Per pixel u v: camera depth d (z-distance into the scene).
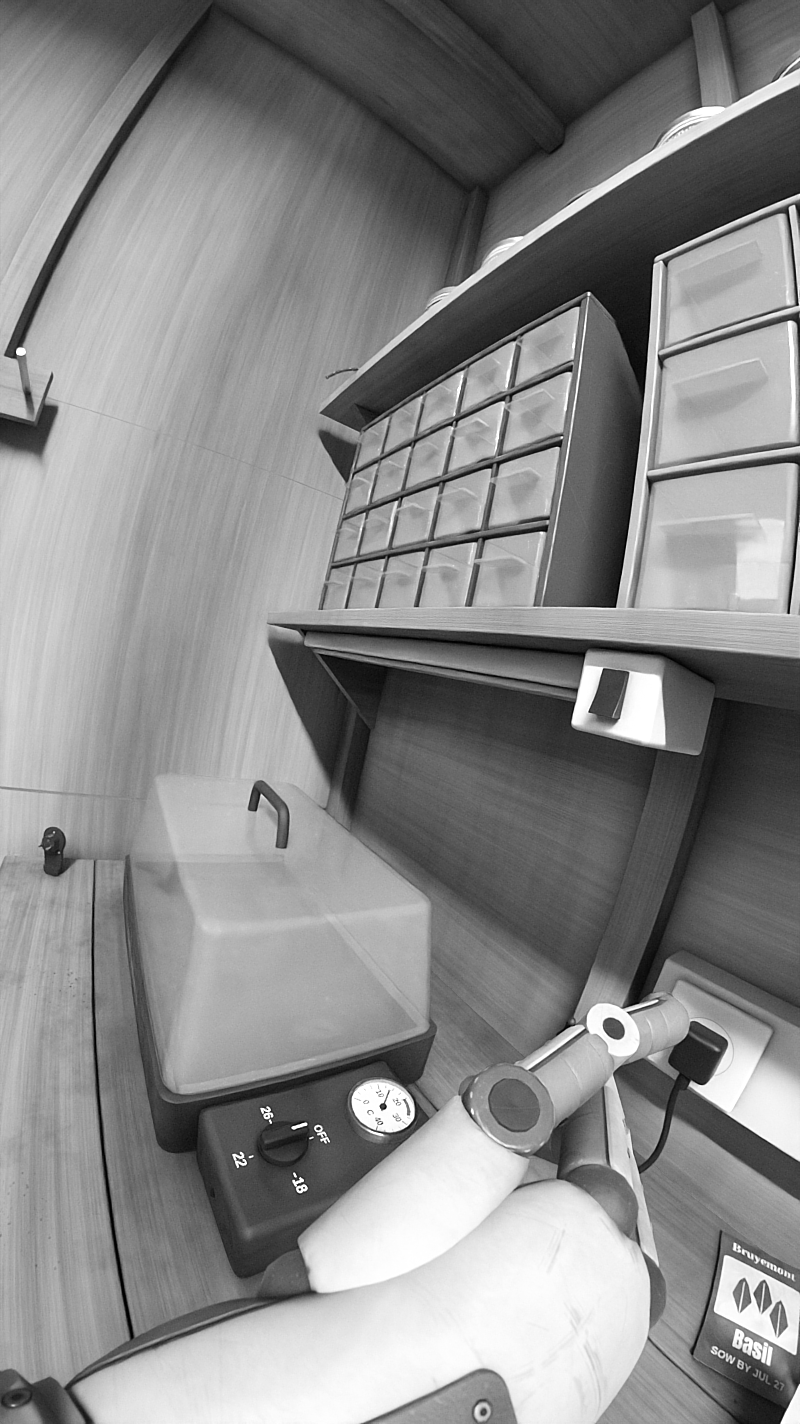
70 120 0.408
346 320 0.742
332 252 0.696
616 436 0.342
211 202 0.564
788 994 0.280
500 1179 0.065
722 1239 0.209
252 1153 0.223
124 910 0.511
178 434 0.636
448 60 0.521
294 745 0.838
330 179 0.655
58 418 0.538
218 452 0.675
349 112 0.632
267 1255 0.178
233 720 0.768
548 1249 0.050
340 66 0.559
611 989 0.375
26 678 0.580
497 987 0.529
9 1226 0.157
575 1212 0.057
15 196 0.412
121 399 0.579
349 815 0.876
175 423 0.630
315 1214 0.194
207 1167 0.221
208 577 0.706
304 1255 0.052
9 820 0.587
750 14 0.276
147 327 0.572
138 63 0.398
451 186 0.794
